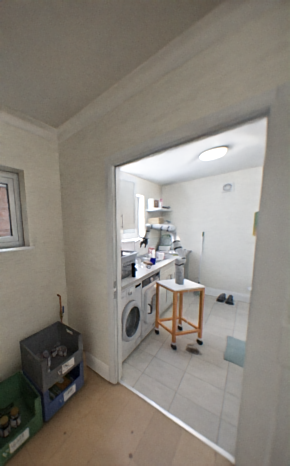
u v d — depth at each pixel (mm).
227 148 1995
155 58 994
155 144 1100
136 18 804
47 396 1323
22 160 1524
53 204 1793
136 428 1266
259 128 1630
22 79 1096
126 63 1024
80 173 1611
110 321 1557
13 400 1496
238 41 798
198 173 3029
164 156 2187
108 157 1360
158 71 1035
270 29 729
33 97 1249
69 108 1382
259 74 766
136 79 1114
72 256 1845
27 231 1634
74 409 1422
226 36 824
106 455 1125
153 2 749
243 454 943
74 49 929
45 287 1789
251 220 2953
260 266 806
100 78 1118
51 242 1806
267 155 750
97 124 1408
